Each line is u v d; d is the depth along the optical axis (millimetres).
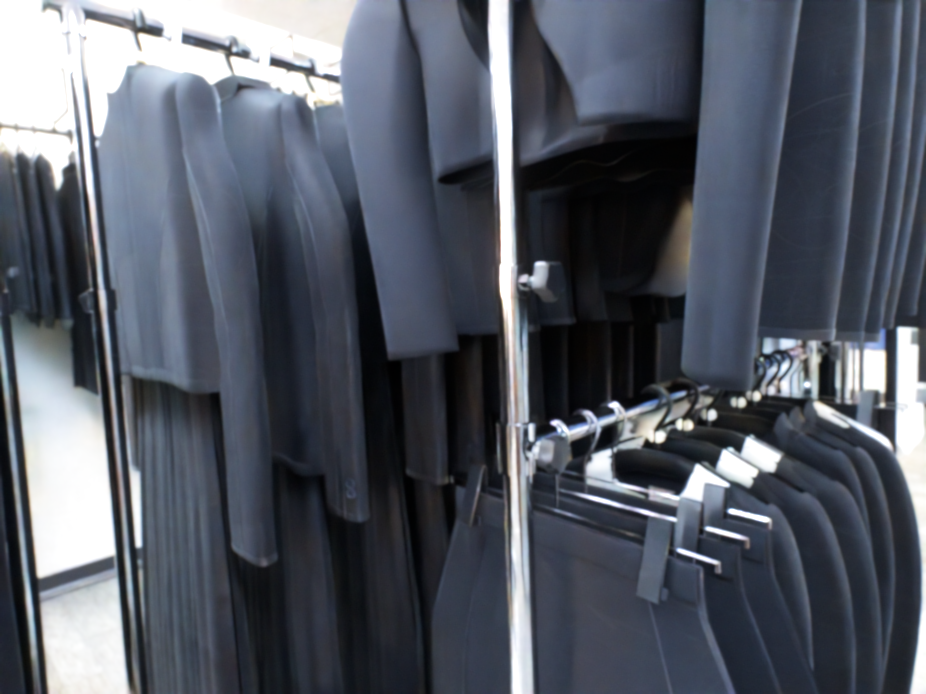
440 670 820
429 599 1079
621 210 878
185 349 754
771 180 412
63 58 2381
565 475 887
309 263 813
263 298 890
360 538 1076
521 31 618
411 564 1017
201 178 694
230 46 965
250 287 688
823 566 721
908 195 637
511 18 543
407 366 942
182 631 914
